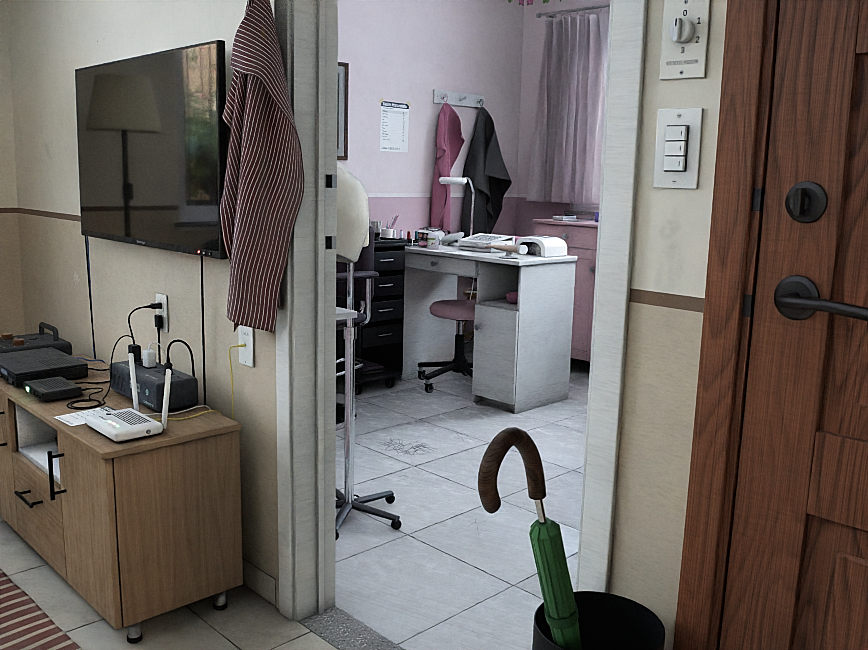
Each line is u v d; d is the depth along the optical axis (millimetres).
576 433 3741
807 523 1138
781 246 1114
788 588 1156
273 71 1781
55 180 2990
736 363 1172
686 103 1191
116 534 1882
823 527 1123
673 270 1236
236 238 1907
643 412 1300
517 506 2894
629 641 1325
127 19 2442
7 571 2305
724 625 1234
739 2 1105
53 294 3123
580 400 4303
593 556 1384
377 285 4187
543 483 1088
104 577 1917
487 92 5199
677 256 1229
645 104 1239
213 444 2024
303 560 2089
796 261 1101
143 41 2381
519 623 2125
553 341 4155
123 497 1873
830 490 1100
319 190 1947
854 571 1091
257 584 2230
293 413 2009
